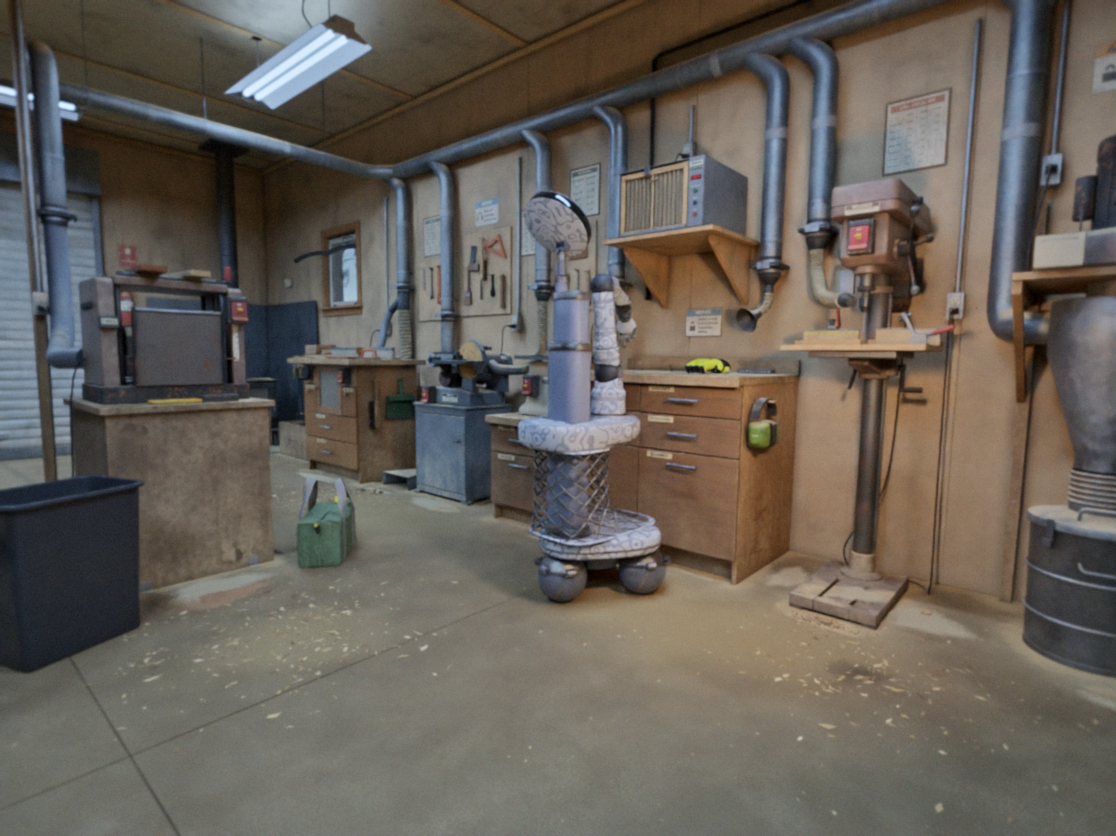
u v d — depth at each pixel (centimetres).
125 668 175.2
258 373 652.3
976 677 175.9
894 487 257.9
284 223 618.8
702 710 157.8
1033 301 217.3
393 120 480.7
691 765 136.4
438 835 115.7
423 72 415.8
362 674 173.5
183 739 143.4
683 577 253.1
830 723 152.8
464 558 273.5
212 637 194.9
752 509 252.1
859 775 133.8
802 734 148.2
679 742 144.5
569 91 360.4
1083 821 121.2
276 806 122.6
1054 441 221.4
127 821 118.2
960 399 239.9
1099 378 174.6
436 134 446.1
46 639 174.7
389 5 336.4
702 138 305.6
